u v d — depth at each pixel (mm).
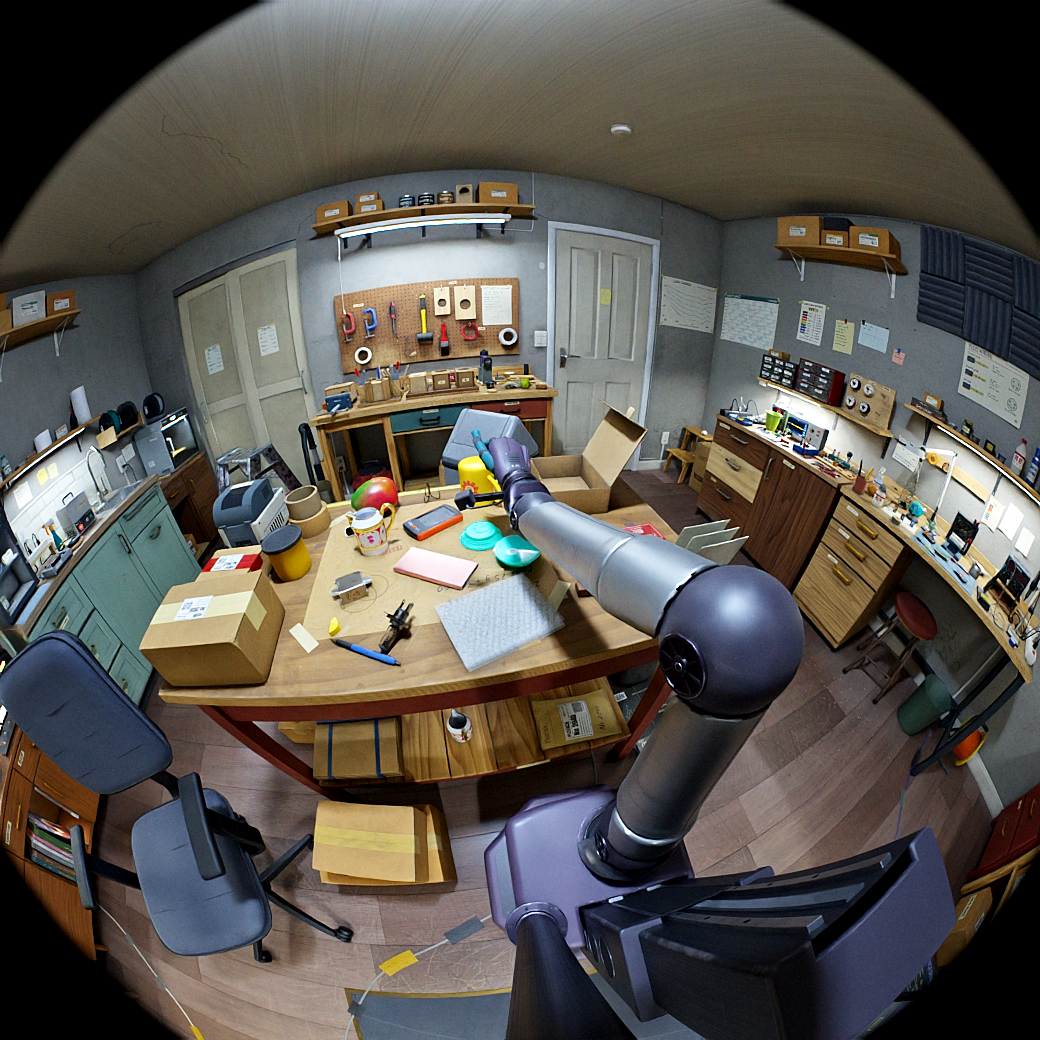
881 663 1188
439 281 1791
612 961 165
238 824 432
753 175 873
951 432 672
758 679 146
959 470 725
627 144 938
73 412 713
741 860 678
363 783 755
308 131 539
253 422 2023
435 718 946
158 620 359
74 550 646
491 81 474
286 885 582
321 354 1882
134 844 241
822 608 1360
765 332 1863
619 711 961
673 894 242
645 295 2113
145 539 1174
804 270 1301
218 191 653
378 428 2313
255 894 327
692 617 177
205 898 246
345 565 650
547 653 491
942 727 707
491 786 1009
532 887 341
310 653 472
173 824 364
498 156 1180
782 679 146
